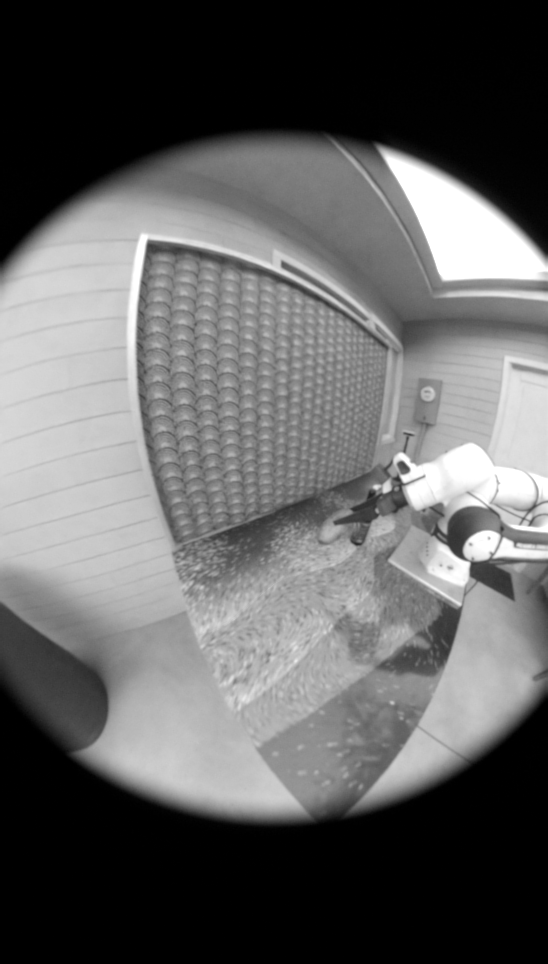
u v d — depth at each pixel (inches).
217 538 24.56
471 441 46.67
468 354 37.26
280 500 32.03
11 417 7.44
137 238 7.49
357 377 33.52
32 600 11.09
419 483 10.70
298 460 31.00
